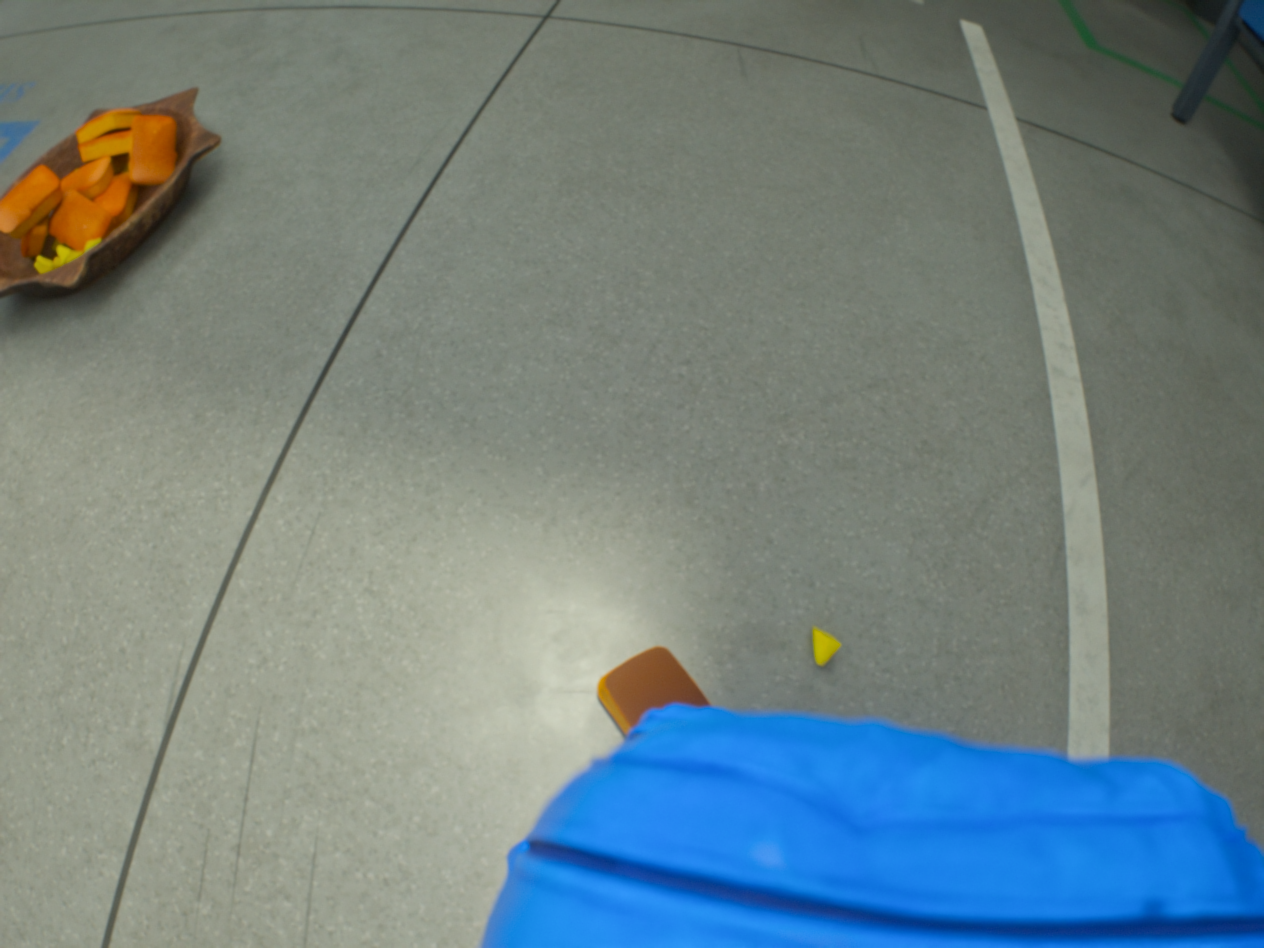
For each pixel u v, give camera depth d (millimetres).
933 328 819
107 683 552
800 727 214
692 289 823
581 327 786
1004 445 739
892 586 651
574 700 586
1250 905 137
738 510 684
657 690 560
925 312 831
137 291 794
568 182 911
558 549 655
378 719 566
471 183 903
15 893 433
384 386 735
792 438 728
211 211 870
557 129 972
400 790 537
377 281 809
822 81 1094
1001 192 978
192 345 752
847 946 137
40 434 680
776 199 917
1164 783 172
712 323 799
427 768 548
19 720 519
